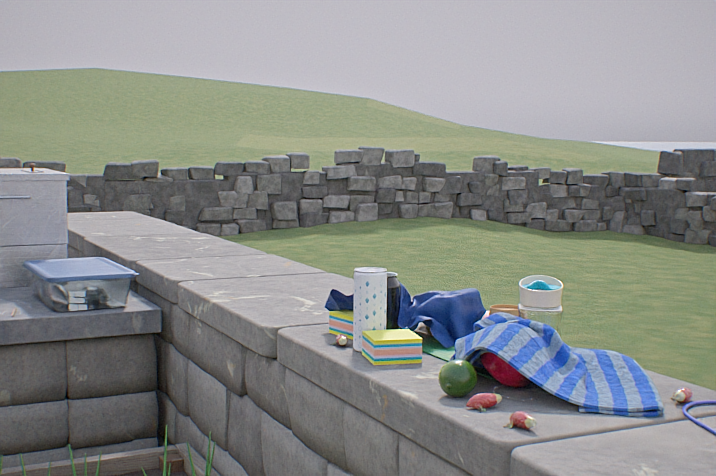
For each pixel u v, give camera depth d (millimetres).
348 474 1527
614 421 1197
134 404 2421
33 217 2716
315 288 2223
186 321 2283
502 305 1679
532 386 1362
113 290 2669
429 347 1594
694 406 1271
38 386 2314
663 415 1227
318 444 1607
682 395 1269
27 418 2307
